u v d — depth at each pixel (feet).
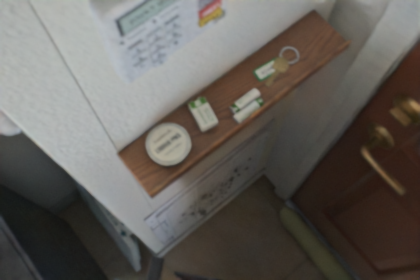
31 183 4.932
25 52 1.257
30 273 3.188
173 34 1.509
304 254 5.946
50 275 3.414
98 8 1.239
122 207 3.075
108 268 5.854
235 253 5.937
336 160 4.103
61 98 1.554
